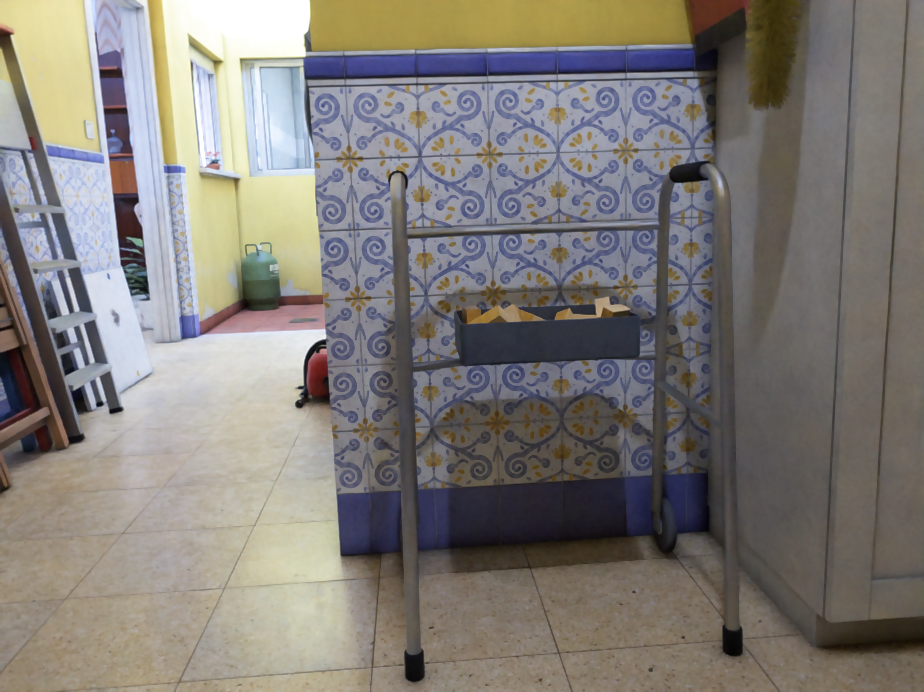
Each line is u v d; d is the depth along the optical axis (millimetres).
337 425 1725
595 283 1715
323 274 1665
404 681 1299
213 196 5701
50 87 3316
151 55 4641
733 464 1307
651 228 1581
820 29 1237
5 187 2599
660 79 1650
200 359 4271
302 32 6268
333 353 1696
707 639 1391
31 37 3166
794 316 1366
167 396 3419
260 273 6251
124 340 3687
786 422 1414
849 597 1294
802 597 1385
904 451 1264
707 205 1705
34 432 2652
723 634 1346
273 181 6451
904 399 1249
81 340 3044
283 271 6585
